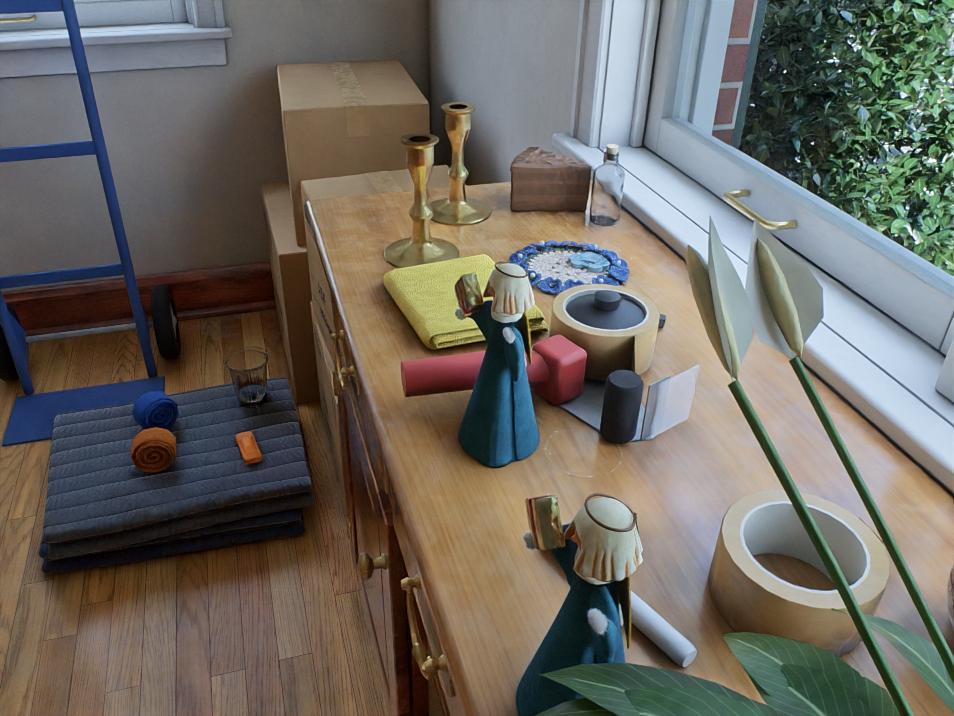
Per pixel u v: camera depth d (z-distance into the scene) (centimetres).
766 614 48.3
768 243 27.5
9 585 150.4
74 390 203.0
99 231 217.0
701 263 23.9
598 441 66.8
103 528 147.5
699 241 96.0
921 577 54.8
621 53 117.3
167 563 156.1
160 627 143.4
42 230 212.4
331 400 161.1
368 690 133.8
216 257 230.6
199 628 143.4
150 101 203.6
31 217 209.9
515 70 155.2
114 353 218.7
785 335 27.4
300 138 170.2
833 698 33.5
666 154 119.3
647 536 57.7
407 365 67.6
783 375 75.6
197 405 178.5
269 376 210.9
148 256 224.6
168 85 202.9
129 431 170.6
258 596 149.9
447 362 68.1
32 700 130.4
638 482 62.6
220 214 224.3
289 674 136.0
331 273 91.5
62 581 151.6
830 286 86.9
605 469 63.8
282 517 159.6
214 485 156.8
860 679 34.2
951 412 67.7
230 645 140.6
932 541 57.7
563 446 66.2
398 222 103.8
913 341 77.5
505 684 47.3
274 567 155.9
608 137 123.9
